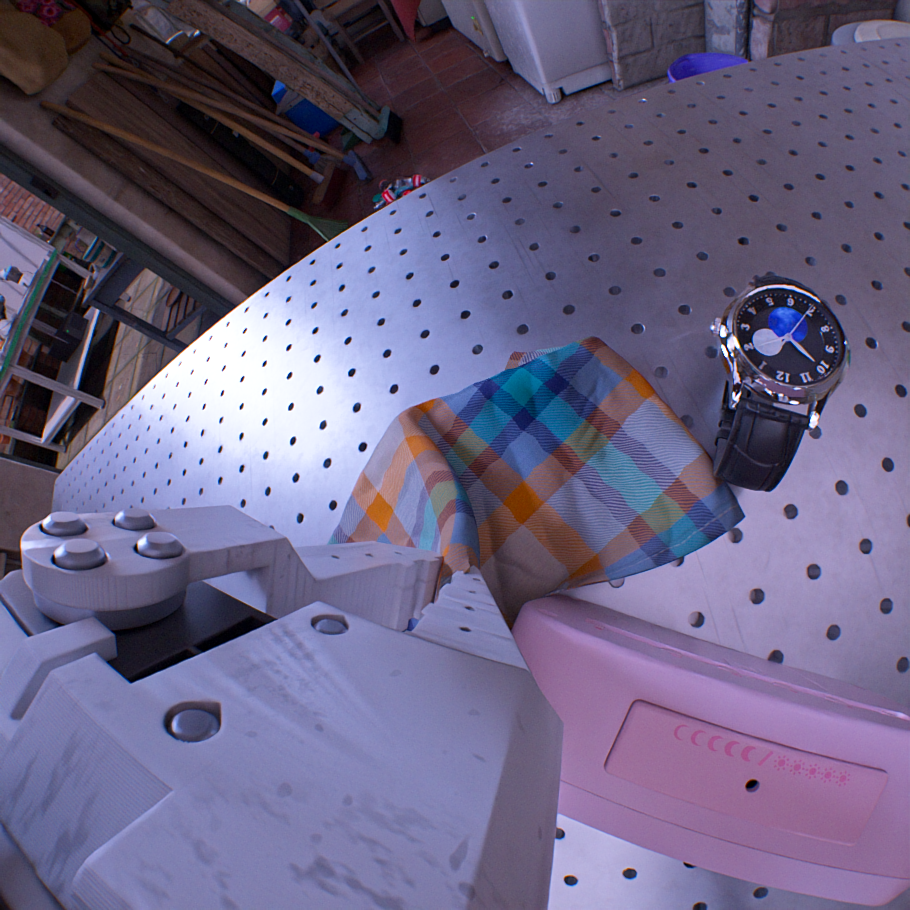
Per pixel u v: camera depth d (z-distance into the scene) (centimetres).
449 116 161.3
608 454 16.2
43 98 66.3
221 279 140.0
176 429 30.9
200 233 132.6
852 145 14.5
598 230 19.7
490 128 145.8
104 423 223.8
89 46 81.6
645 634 10.5
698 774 6.1
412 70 199.6
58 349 239.4
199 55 151.5
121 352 245.4
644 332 17.2
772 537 12.9
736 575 13.1
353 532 19.4
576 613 10.8
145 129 103.3
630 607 14.5
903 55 13.3
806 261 15.0
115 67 90.6
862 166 14.1
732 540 14.5
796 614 11.8
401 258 25.0
